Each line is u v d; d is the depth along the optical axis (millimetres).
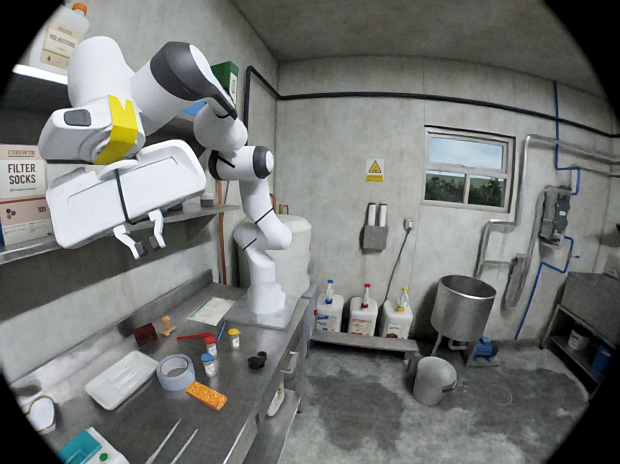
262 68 1531
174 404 441
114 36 461
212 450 343
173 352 632
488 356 1505
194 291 1053
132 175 218
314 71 1741
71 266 476
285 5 1051
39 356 347
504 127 1417
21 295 326
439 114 1560
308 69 1749
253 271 883
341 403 1303
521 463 618
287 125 1907
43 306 383
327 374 1582
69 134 149
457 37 1124
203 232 1126
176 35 706
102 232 217
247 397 502
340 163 1862
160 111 272
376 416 1179
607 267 1139
